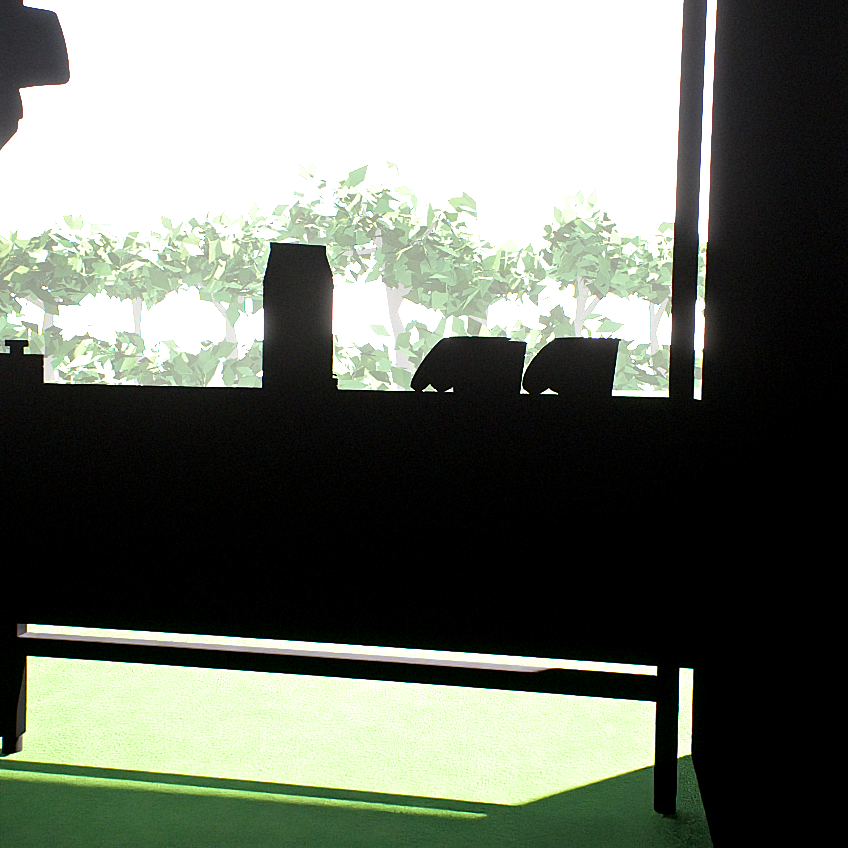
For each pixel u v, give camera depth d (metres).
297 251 1.709
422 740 2.133
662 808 1.801
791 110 0.919
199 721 2.225
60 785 1.877
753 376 1.044
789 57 0.923
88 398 0.968
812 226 0.820
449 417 0.684
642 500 0.318
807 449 0.437
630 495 0.319
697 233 1.755
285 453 0.358
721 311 1.517
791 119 0.919
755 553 0.313
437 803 1.822
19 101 0.883
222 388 1.735
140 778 1.913
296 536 0.340
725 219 1.507
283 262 1.679
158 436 0.439
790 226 0.849
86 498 0.352
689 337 1.765
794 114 0.915
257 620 0.353
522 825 1.741
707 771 1.881
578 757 2.057
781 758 1.158
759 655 0.324
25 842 1.654
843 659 0.319
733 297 1.285
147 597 0.360
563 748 2.104
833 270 0.736
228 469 0.342
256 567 0.353
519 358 1.749
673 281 1.766
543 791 1.885
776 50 1.023
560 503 0.323
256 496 0.341
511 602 0.337
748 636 0.324
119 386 1.779
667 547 0.317
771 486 0.311
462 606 0.340
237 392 1.409
